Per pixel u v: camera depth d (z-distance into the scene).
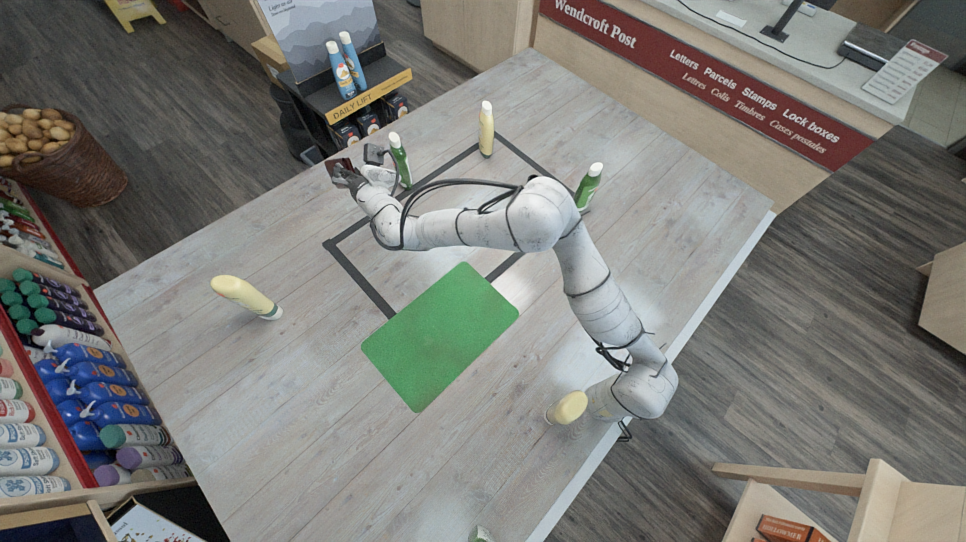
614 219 1.216
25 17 2.728
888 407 1.746
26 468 0.839
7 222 1.551
